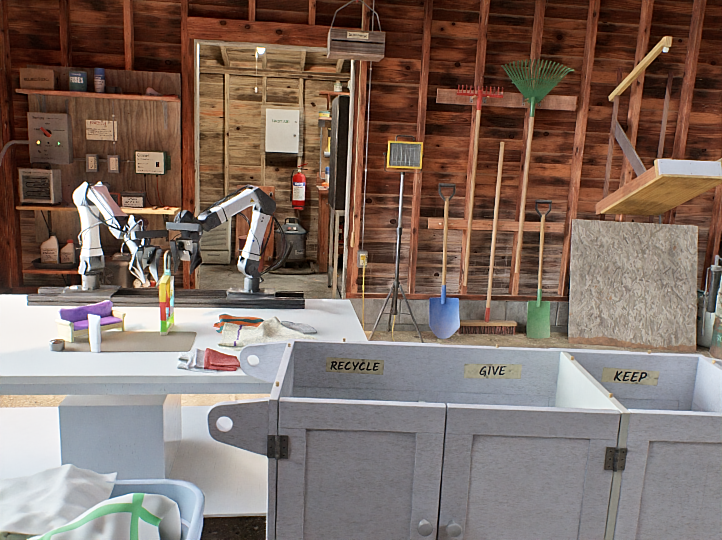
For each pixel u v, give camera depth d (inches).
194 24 167.59
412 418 50.09
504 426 50.34
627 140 180.67
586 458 51.24
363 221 182.98
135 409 80.31
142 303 100.04
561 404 64.10
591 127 189.81
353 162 179.75
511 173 189.73
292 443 50.35
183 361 75.17
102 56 169.85
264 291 104.90
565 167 191.19
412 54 179.41
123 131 170.06
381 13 176.24
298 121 274.13
